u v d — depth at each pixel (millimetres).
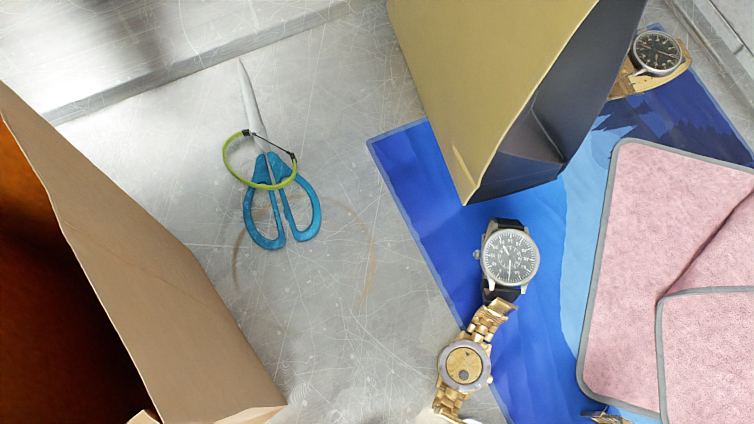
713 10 532
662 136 508
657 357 440
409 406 432
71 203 204
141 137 504
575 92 360
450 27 395
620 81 516
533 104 389
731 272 452
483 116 383
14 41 415
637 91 518
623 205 483
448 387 428
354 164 497
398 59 532
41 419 218
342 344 447
